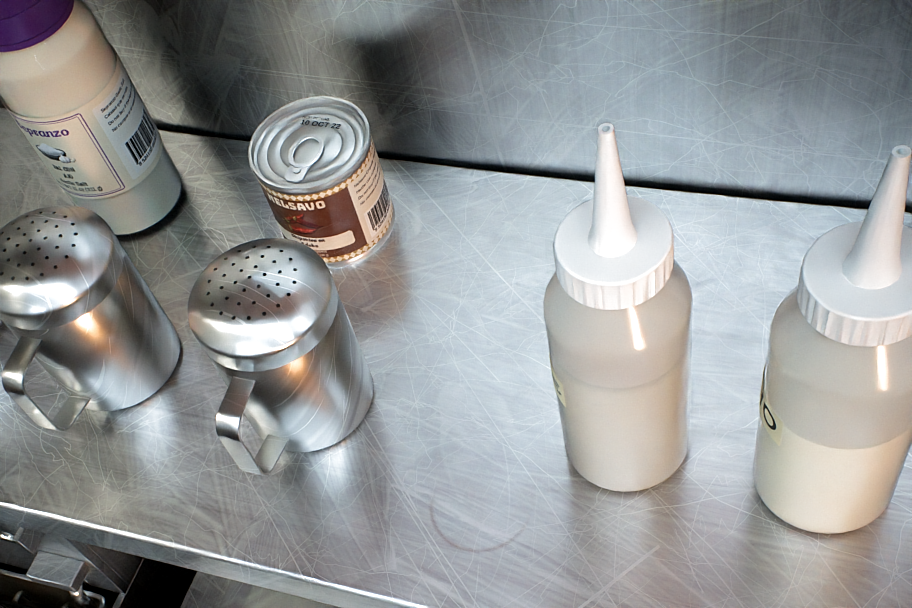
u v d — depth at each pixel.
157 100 0.715
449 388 0.584
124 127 0.629
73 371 0.583
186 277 0.661
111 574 1.155
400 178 0.671
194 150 0.717
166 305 0.652
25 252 0.593
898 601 0.484
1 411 0.633
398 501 0.554
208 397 0.611
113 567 1.156
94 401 0.608
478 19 0.573
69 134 0.614
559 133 0.622
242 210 0.681
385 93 0.640
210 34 0.647
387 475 0.563
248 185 0.692
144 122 0.646
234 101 0.690
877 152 0.565
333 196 0.597
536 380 0.576
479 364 0.589
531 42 0.574
